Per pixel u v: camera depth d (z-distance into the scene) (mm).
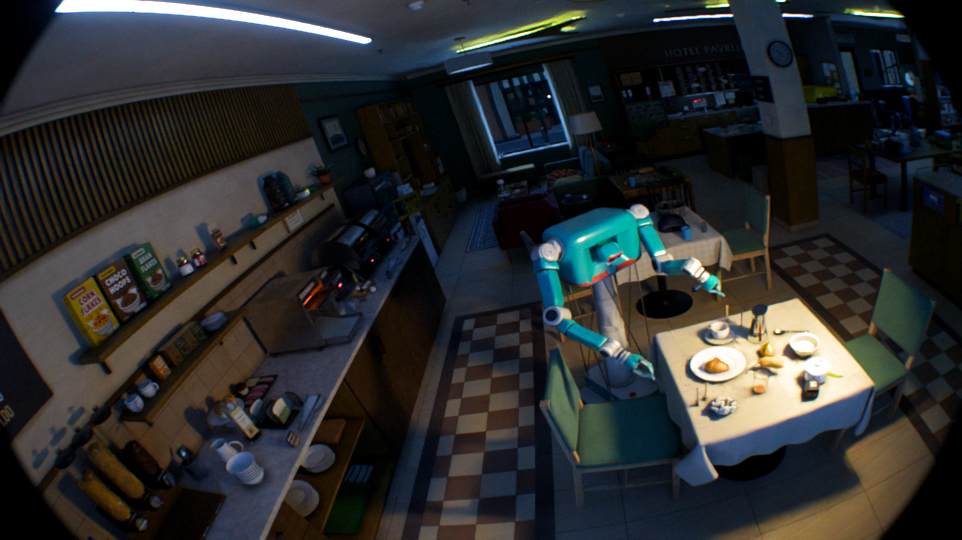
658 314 3489
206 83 2486
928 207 2193
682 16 5606
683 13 5251
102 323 1409
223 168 2682
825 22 5263
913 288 1398
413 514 2215
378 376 2693
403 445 2835
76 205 1439
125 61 1346
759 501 1615
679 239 3040
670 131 7735
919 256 2435
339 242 3325
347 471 2526
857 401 1273
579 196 5385
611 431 1920
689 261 1791
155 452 1543
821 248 3575
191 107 2358
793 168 3724
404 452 2764
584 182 5731
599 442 1875
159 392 1568
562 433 1709
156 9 983
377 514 2130
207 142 2519
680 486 1921
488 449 2624
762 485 1700
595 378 2666
